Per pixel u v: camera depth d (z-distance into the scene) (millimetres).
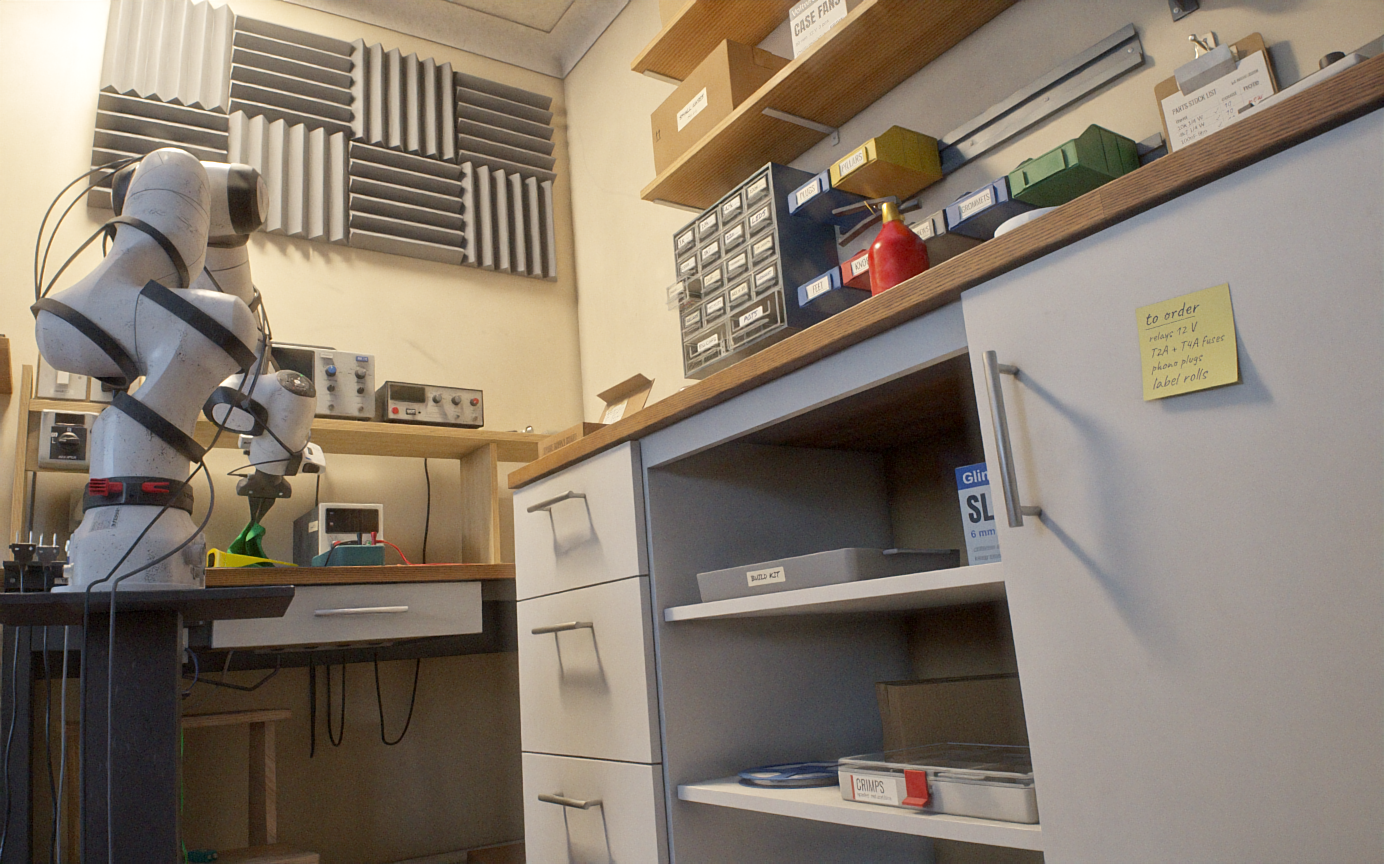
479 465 2333
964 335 929
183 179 1252
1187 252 726
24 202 2060
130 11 2267
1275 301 667
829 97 1774
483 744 2354
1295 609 644
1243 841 660
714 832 1336
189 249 1218
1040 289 837
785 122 1846
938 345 955
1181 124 1267
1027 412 841
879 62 1677
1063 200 1341
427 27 2722
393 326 2473
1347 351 623
